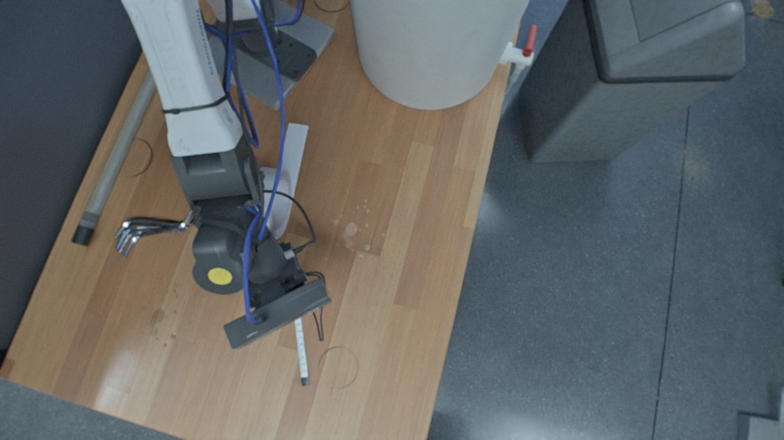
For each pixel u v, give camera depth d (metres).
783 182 1.651
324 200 0.698
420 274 0.669
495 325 1.522
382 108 0.738
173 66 0.372
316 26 0.761
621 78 1.060
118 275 0.669
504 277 1.563
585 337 1.511
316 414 0.620
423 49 0.561
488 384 1.474
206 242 0.414
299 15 0.738
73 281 0.666
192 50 0.370
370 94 0.744
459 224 0.688
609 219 1.615
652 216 1.618
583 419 1.445
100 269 0.671
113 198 0.699
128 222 0.674
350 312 0.655
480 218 1.616
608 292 1.549
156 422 0.617
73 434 1.433
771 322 1.521
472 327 1.520
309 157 0.716
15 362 0.636
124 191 0.702
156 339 0.645
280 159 0.485
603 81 1.076
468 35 0.531
